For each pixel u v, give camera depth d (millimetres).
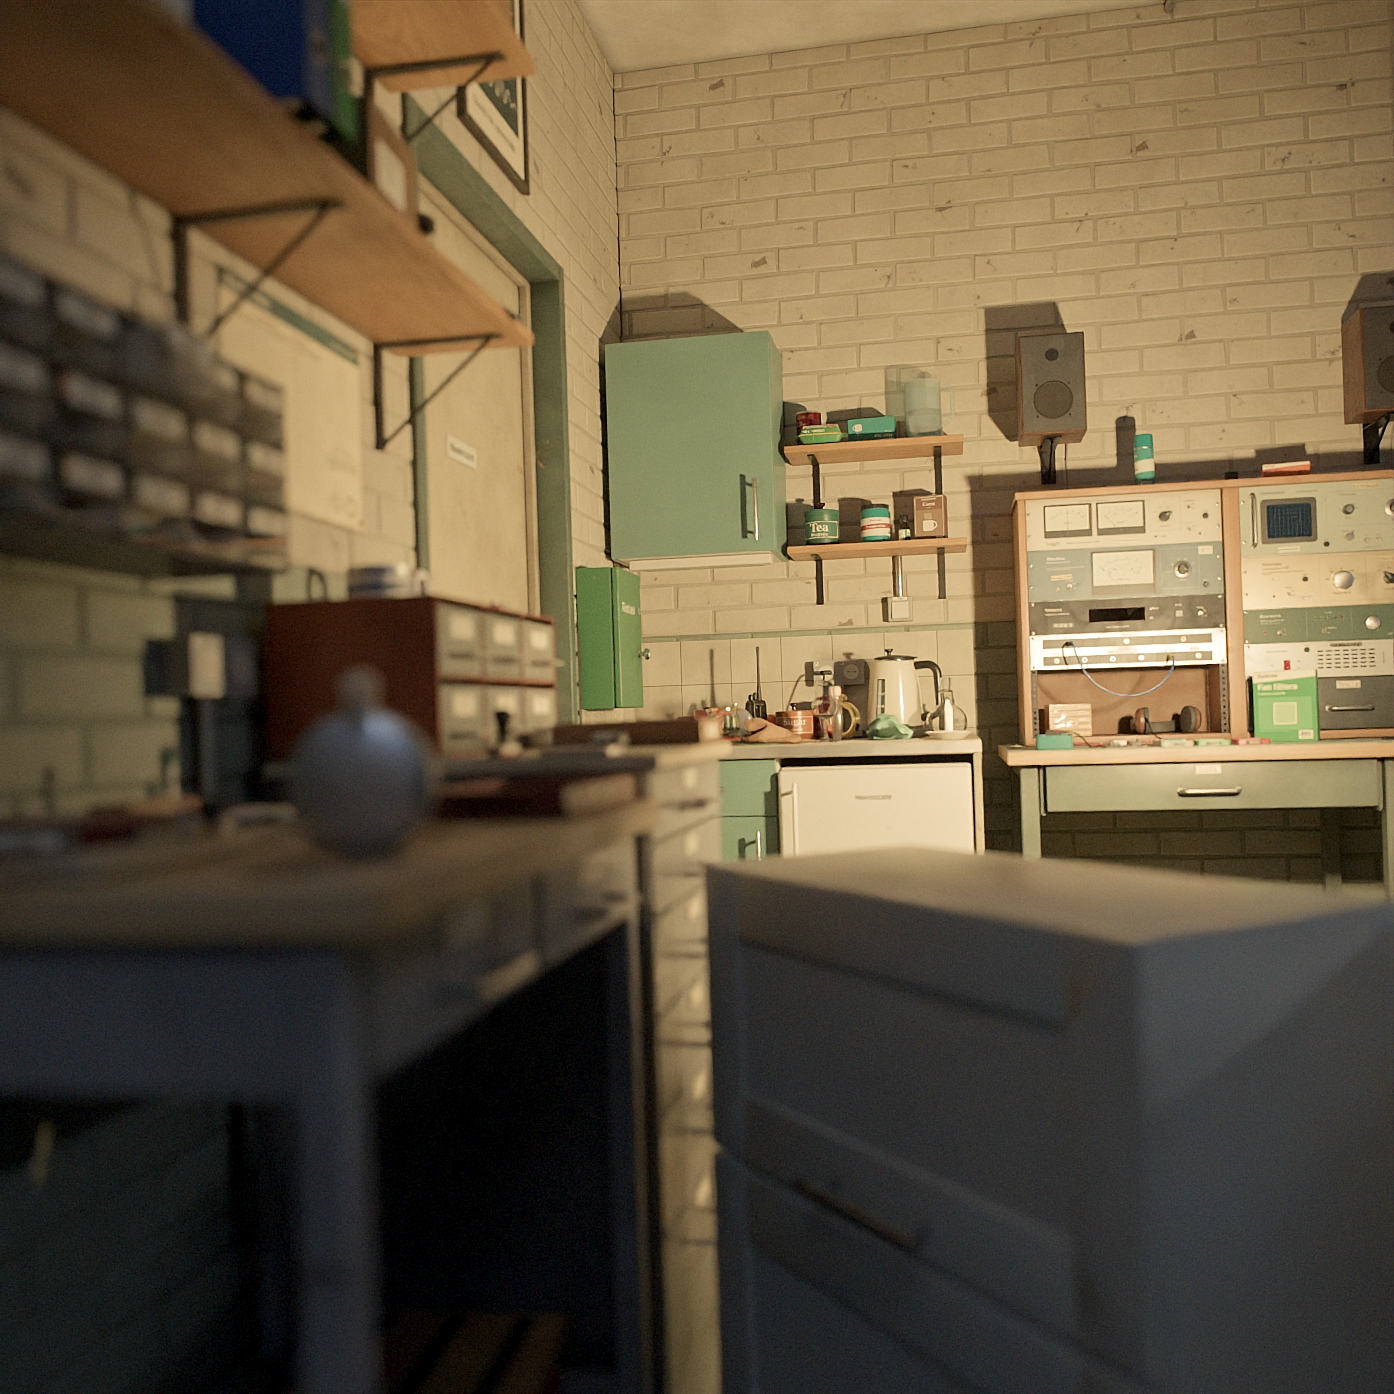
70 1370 1390
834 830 3262
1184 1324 1125
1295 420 3621
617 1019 1588
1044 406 3516
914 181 3821
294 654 1757
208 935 842
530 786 1611
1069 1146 1193
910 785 3227
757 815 3325
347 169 1557
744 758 3305
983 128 3781
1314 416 3615
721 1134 1749
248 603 1795
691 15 3673
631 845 1605
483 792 1328
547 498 3296
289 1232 1691
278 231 1698
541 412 3299
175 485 1339
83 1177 1418
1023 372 3525
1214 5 3662
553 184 3311
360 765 1023
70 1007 877
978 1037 1299
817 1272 1553
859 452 3705
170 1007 863
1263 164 3641
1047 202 3748
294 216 1649
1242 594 3363
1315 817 3610
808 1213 1567
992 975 1269
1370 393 3362
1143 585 3410
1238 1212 1159
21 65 1256
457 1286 1700
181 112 1362
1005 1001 1254
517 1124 1685
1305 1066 1205
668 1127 1715
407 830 1028
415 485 2359
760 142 3903
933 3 3651
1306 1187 1202
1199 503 3383
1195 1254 1133
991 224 3778
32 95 1316
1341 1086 1228
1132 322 3704
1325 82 3611
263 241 1731
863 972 1467
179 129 1401
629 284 3981
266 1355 1675
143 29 1199
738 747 3304
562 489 3289
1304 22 3621
